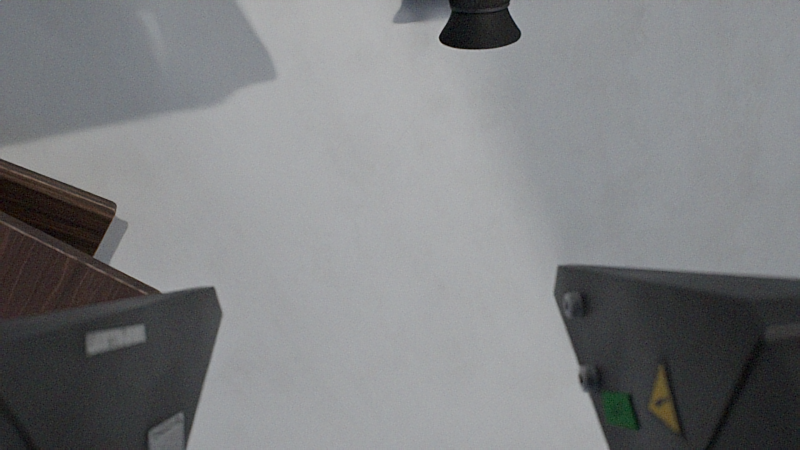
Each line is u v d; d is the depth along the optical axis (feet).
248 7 0.962
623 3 1.156
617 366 0.405
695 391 0.298
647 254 1.523
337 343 1.363
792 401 0.225
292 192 1.145
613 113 1.276
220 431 1.389
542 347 1.579
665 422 0.332
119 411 0.348
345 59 1.049
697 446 0.299
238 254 1.176
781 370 0.231
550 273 1.454
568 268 0.507
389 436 1.573
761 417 0.246
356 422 1.509
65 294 0.880
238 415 1.381
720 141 1.407
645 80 1.259
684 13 1.207
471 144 1.210
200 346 0.495
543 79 1.186
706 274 0.366
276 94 1.044
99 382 0.327
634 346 0.373
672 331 0.319
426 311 1.396
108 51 0.933
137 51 0.945
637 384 0.372
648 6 1.175
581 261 1.465
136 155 1.024
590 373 0.451
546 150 1.272
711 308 0.278
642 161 1.366
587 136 1.286
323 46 1.027
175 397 0.434
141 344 0.383
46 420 0.277
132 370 0.368
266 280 1.224
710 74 1.302
